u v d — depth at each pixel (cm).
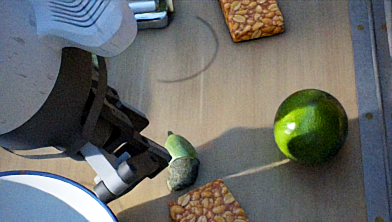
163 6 73.5
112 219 56.3
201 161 65.7
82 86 46.7
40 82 43.8
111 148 53.4
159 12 73.1
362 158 65.1
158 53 72.4
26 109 44.1
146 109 68.9
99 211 57.7
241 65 71.1
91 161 49.0
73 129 47.5
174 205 61.8
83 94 46.9
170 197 63.9
